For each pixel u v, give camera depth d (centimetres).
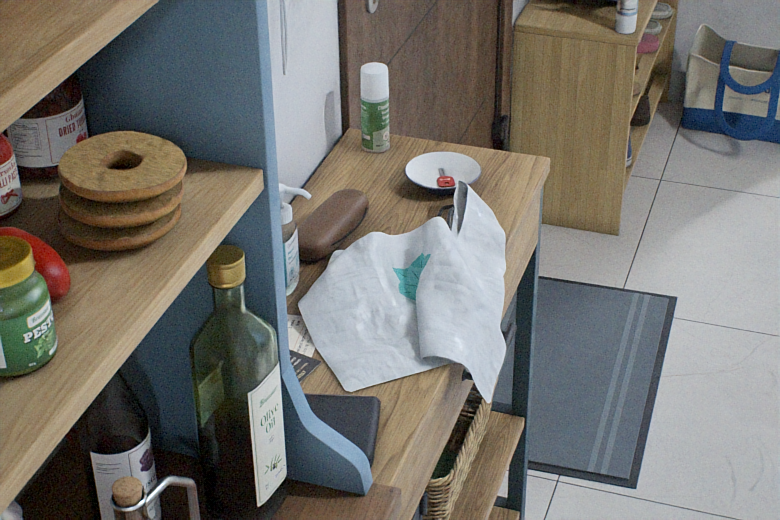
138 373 135.9
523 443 234.5
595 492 262.3
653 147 374.7
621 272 324.4
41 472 138.2
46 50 83.4
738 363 294.9
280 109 190.2
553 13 321.2
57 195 114.5
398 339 168.9
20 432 89.4
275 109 188.5
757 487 262.9
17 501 134.7
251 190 116.1
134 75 117.0
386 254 178.2
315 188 200.1
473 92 295.4
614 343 300.2
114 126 120.6
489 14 297.5
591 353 297.3
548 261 328.7
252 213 120.8
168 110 117.8
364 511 133.0
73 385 93.4
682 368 293.7
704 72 369.8
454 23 270.9
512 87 325.6
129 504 111.7
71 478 137.4
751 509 258.0
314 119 203.9
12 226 110.5
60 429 91.2
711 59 380.9
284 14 181.5
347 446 133.9
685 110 379.8
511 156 207.3
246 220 121.4
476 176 197.8
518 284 217.6
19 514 124.3
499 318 177.6
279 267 124.4
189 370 133.4
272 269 123.4
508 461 223.2
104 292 102.6
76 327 98.9
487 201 196.5
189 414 136.6
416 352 166.3
